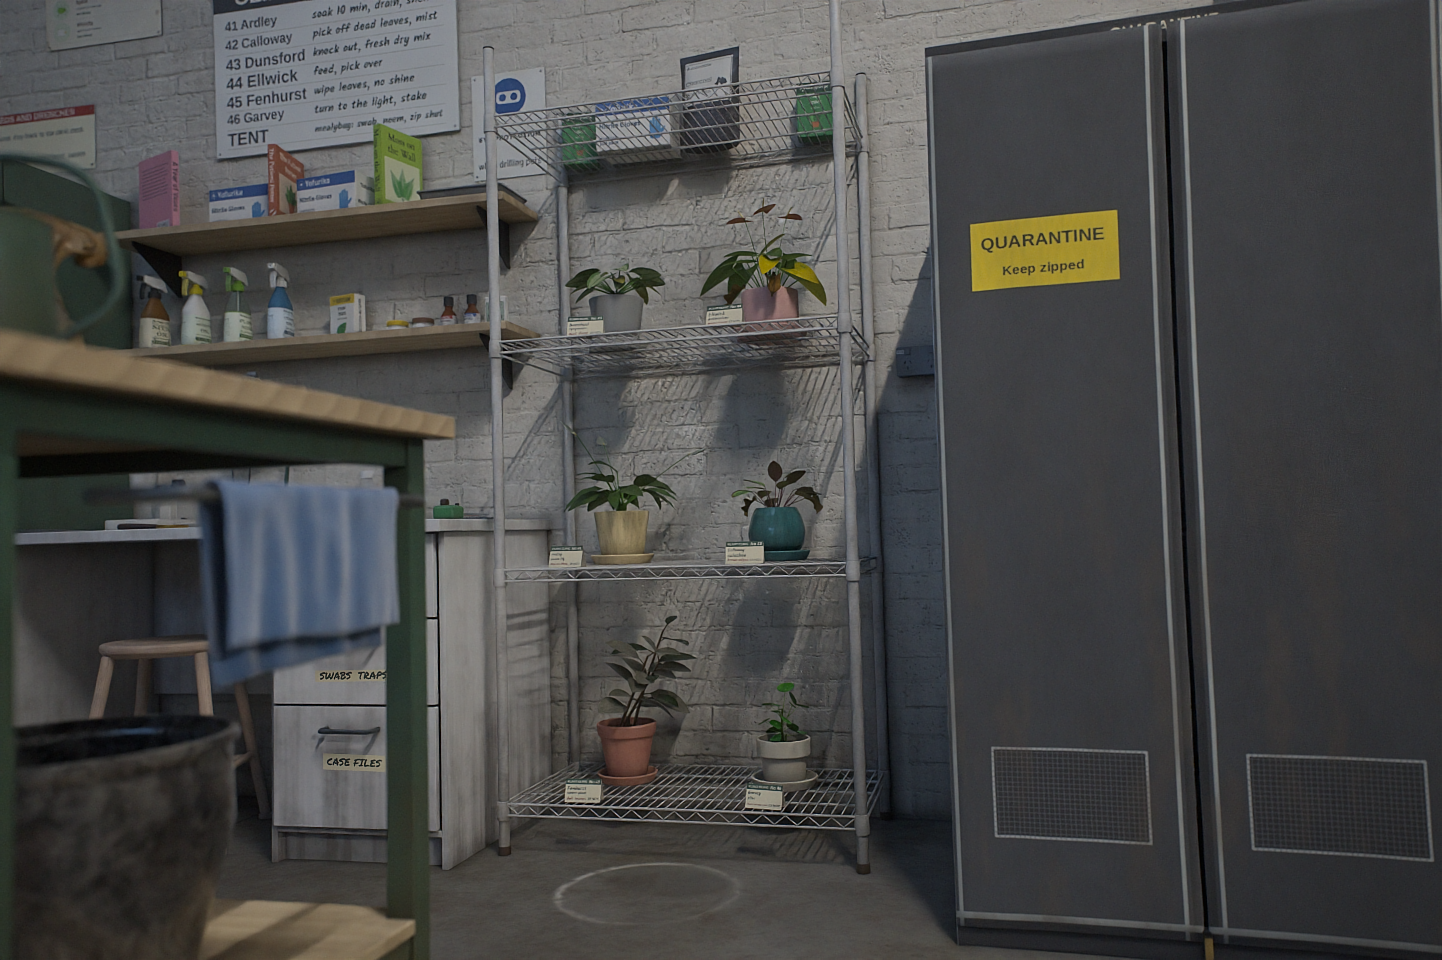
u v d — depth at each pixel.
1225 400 1.853
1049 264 1.932
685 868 2.414
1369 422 1.798
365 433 1.359
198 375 1.036
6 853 0.864
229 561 0.976
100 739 1.352
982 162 1.968
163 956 1.155
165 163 3.257
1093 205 1.917
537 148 2.840
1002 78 1.964
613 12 3.055
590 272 2.768
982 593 1.942
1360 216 1.812
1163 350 1.880
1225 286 1.859
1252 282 1.849
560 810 2.954
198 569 3.299
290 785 2.546
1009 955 1.888
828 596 2.847
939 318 1.977
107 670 2.695
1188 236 1.877
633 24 3.039
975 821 1.931
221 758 1.217
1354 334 1.808
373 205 2.976
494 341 2.601
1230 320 1.855
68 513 3.159
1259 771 1.821
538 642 2.959
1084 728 1.891
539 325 3.080
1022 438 1.933
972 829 1.932
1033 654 1.915
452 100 3.158
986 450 1.948
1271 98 1.852
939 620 2.773
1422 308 1.785
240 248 3.304
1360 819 1.783
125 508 3.357
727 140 2.839
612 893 2.262
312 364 3.260
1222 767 1.835
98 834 1.085
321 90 3.268
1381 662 1.782
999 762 1.925
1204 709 1.845
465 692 2.560
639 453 2.992
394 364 3.192
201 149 3.382
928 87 1.997
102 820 1.088
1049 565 1.915
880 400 2.830
